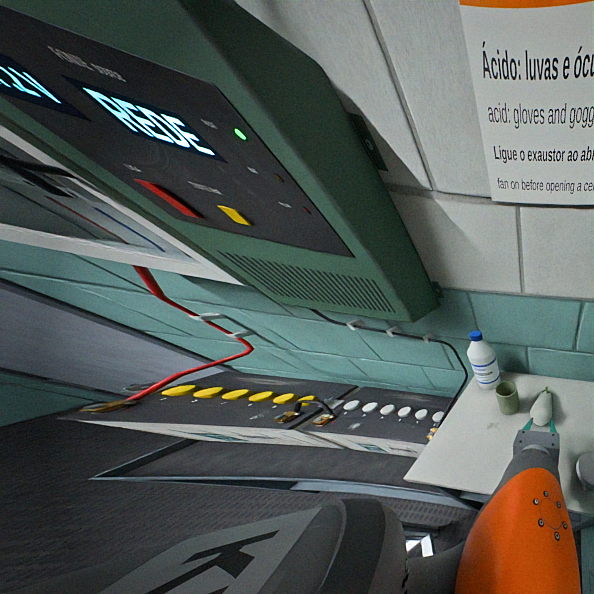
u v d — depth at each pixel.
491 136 0.352
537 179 0.373
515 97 0.326
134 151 0.373
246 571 0.096
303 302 0.523
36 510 1.239
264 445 0.846
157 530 1.132
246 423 0.687
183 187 0.391
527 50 0.305
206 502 1.193
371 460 0.785
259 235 0.418
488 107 0.336
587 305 0.536
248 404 0.744
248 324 0.857
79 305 0.921
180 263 0.555
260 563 0.098
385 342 0.800
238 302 0.773
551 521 0.187
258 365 1.093
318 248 0.409
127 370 1.288
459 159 0.381
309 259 0.432
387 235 0.427
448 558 0.220
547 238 0.437
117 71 0.320
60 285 0.855
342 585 0.101
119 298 0.859
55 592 0.093
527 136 0.345
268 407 0.734
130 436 1.490
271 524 0.115
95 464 1.376
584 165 0.353
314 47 0.355
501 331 0.654
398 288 0.457
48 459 1.411
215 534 0.112
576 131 0.333
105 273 0.780
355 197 0.376
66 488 1.298
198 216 0.415
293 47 0.333
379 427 0.668
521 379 0.746
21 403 1.574
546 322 0.598
